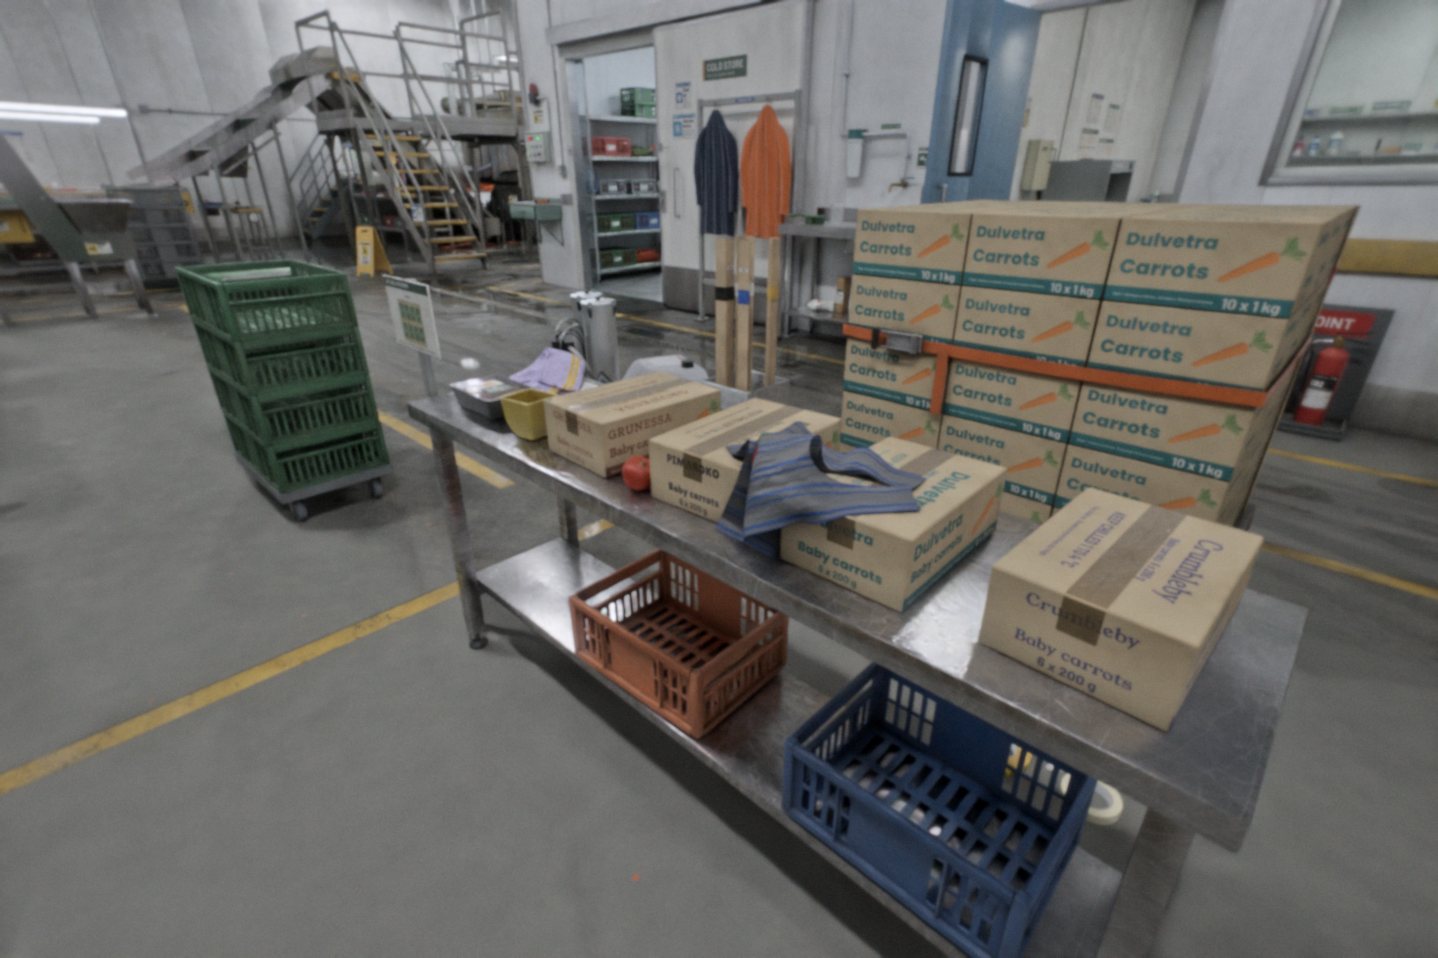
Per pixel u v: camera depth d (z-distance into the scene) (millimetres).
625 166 8733
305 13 12876
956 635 823
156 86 11720
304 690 1794
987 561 980
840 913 1255
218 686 1811
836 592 907
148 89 11661
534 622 1700
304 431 2532
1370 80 6247
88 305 6024
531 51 7264
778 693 1466
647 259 8915
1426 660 1914
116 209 5944
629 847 1375
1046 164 5175
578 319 3219
